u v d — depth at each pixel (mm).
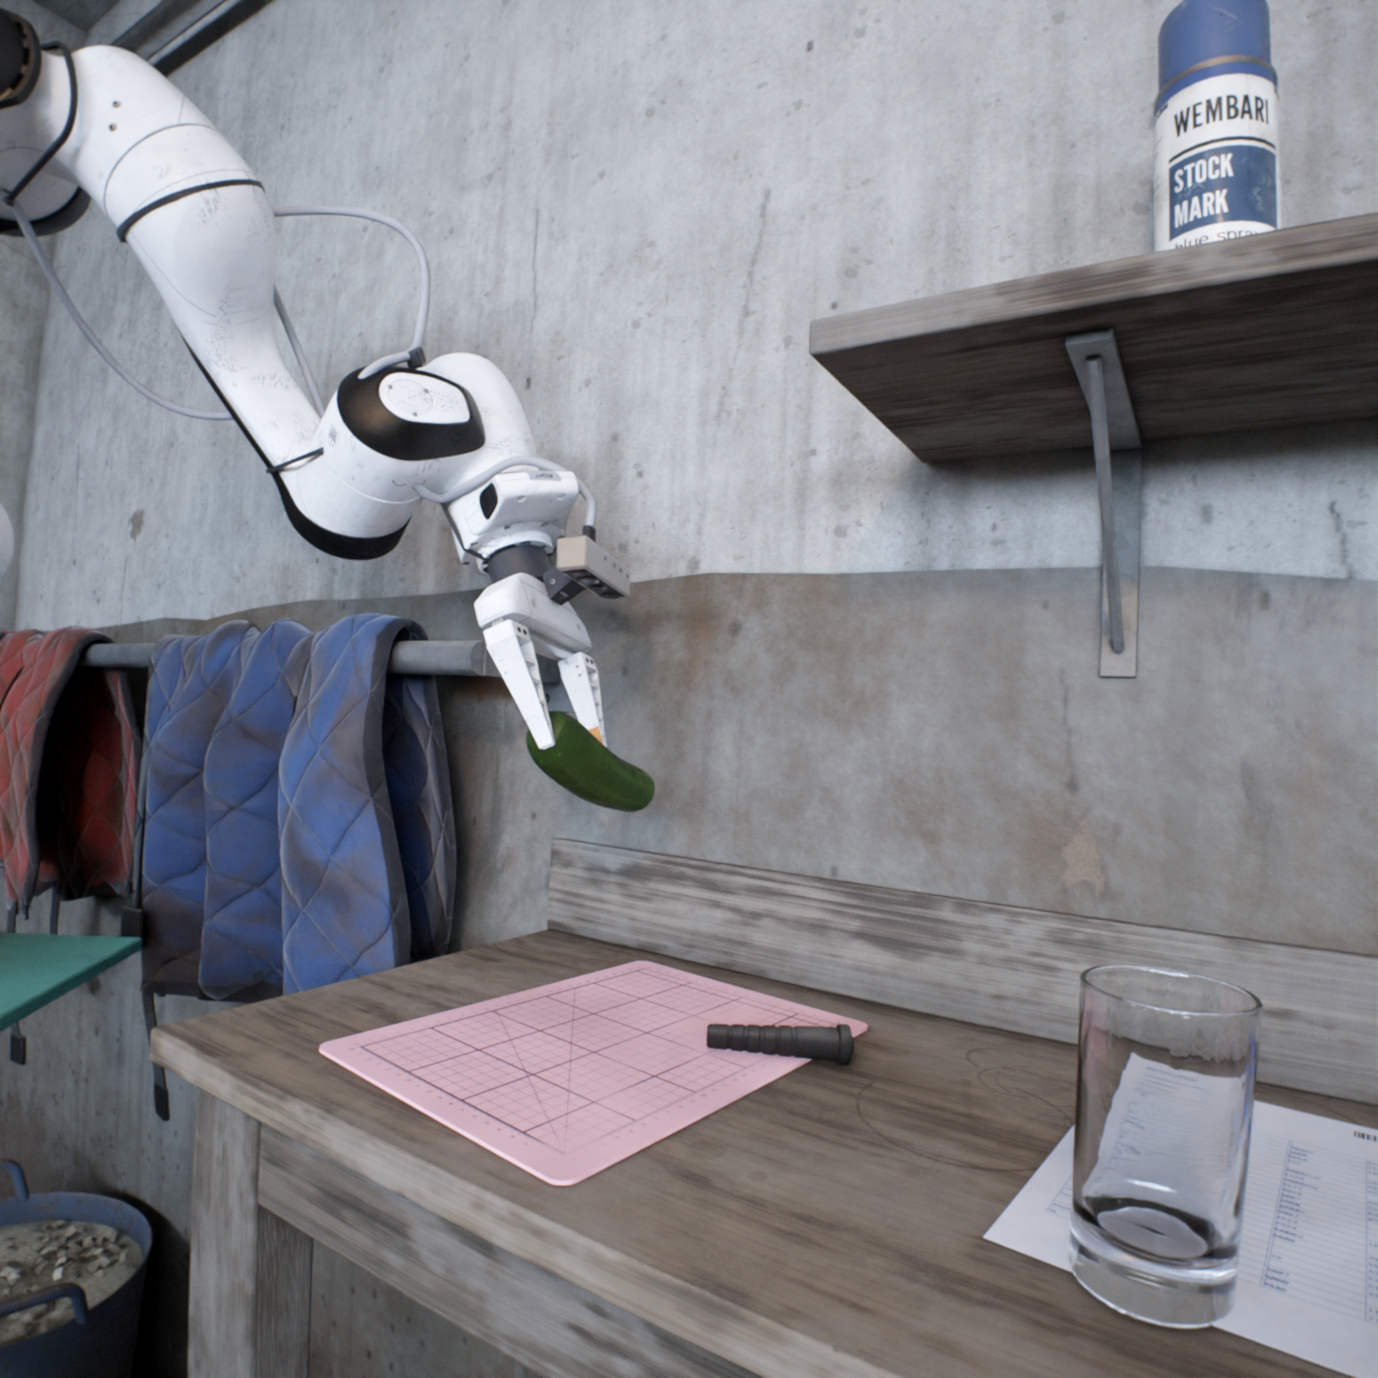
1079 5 647
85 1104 1378
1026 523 650
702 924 750
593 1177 387
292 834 808
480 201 997
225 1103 510
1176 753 585
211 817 892
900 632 695
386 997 614
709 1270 323
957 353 485
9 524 673
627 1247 335
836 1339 288
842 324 489
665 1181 387
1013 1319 301
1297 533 556
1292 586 554
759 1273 323
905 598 695
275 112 1258
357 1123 423
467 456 672
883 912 666
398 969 683
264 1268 497
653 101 868
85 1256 1160
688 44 849
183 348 1351
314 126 1198
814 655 734
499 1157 400
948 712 671
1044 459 645
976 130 687
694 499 811
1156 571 598
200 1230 519
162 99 604
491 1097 457
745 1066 520
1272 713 556
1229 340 444
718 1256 333
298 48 1239
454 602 971
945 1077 524
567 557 642
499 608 619
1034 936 606
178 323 668
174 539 1323
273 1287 502
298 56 1237
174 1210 1217
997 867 644
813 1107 474
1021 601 646
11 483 1638
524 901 889
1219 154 457
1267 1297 313
